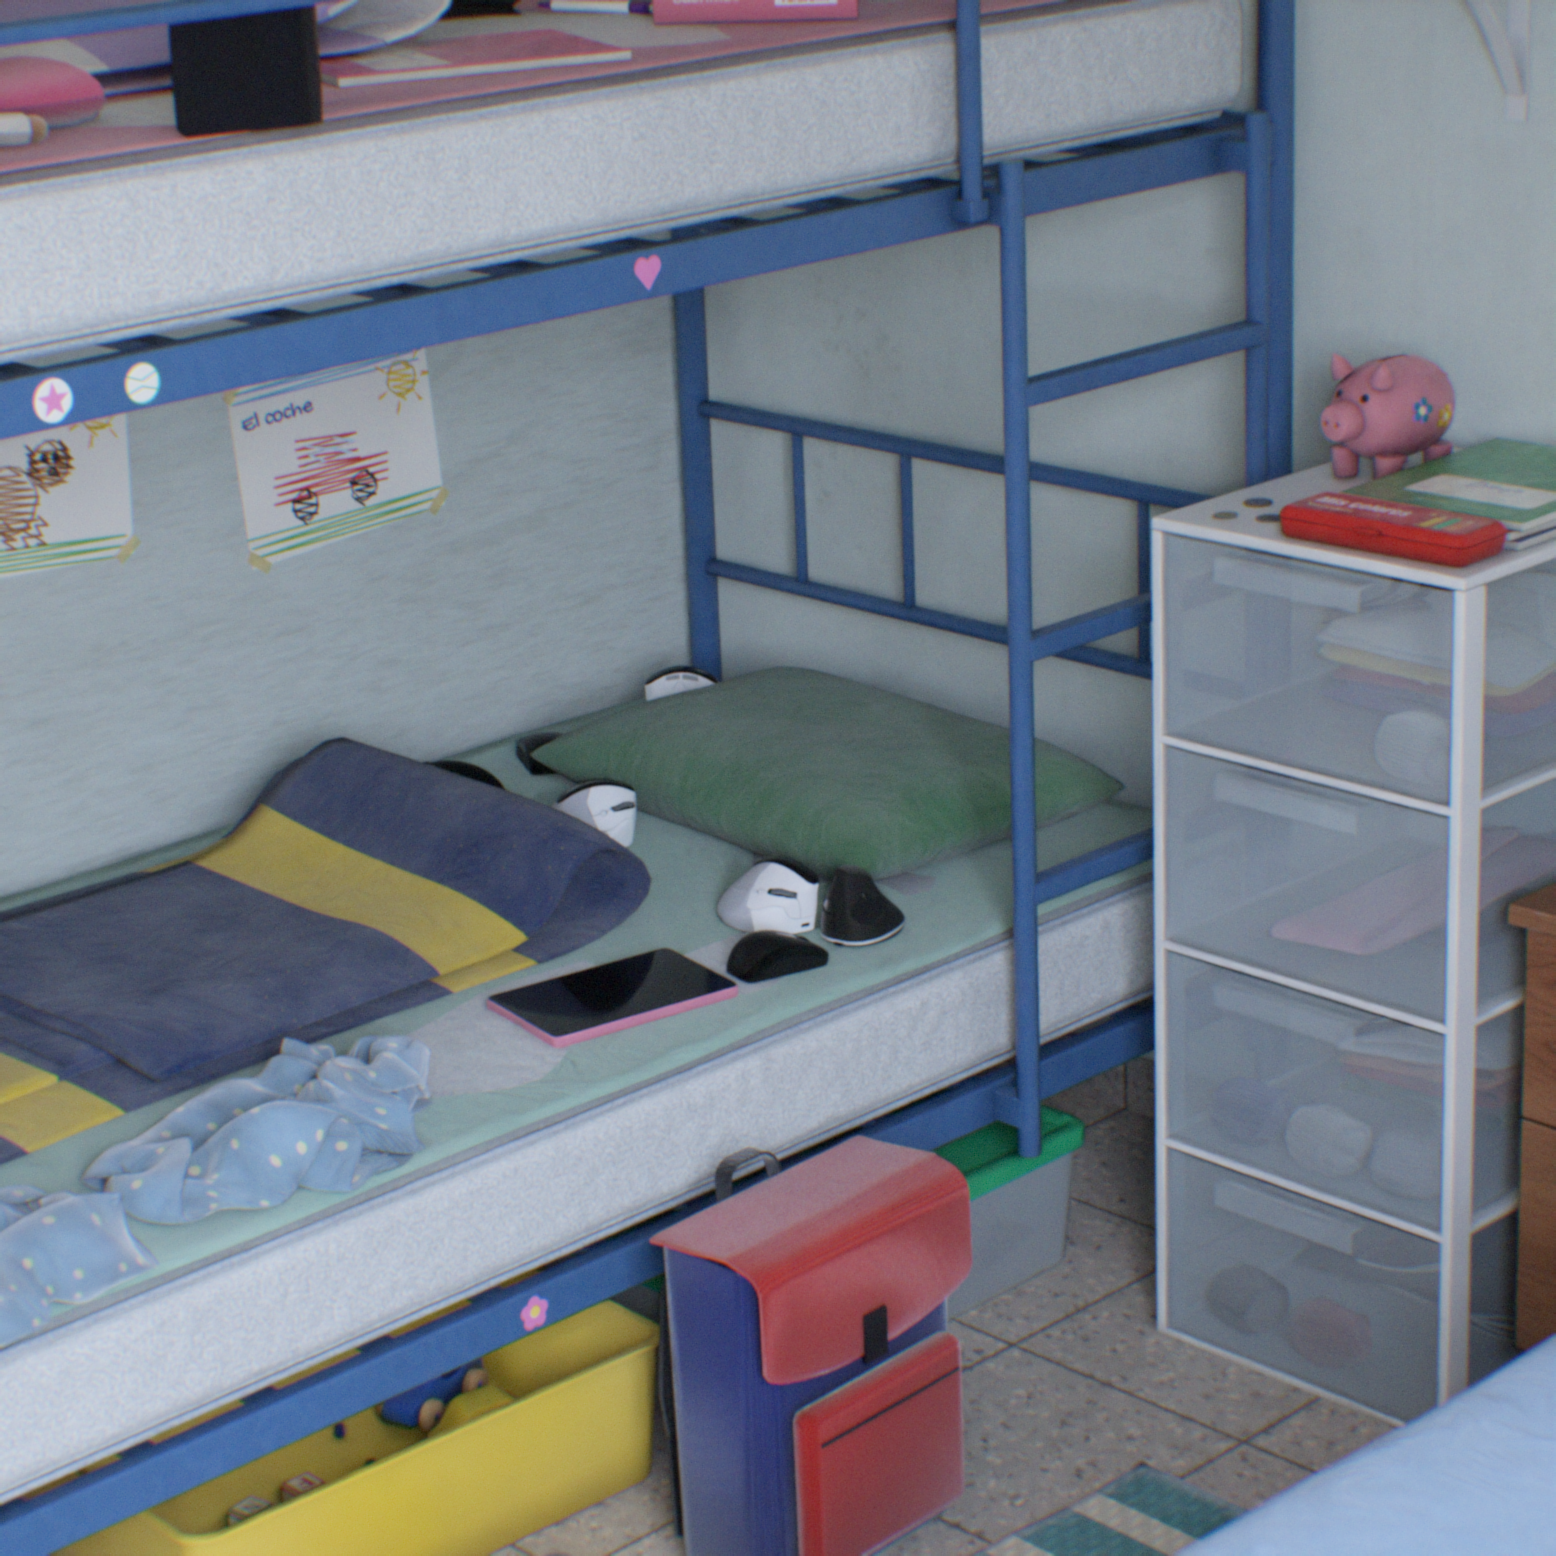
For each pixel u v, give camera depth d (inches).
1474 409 142.37
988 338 160.53
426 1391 139.27
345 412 161.06
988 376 161.11
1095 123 136.25
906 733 154.63
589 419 171.37
